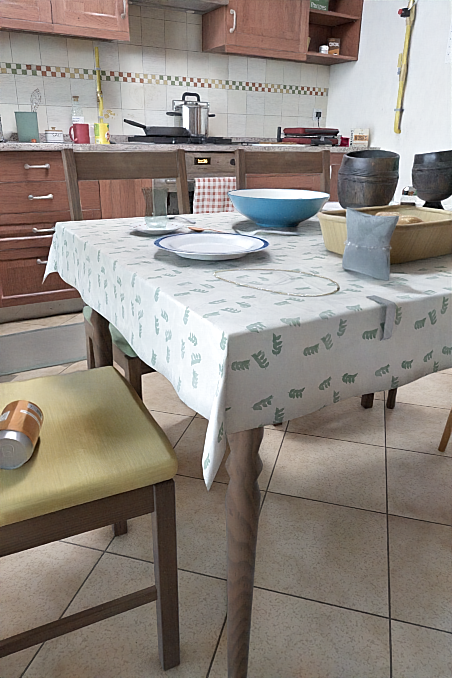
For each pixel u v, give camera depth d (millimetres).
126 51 3030
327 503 1397
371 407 1900
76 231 1041
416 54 3108
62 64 2886
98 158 1473
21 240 2555
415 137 3216
